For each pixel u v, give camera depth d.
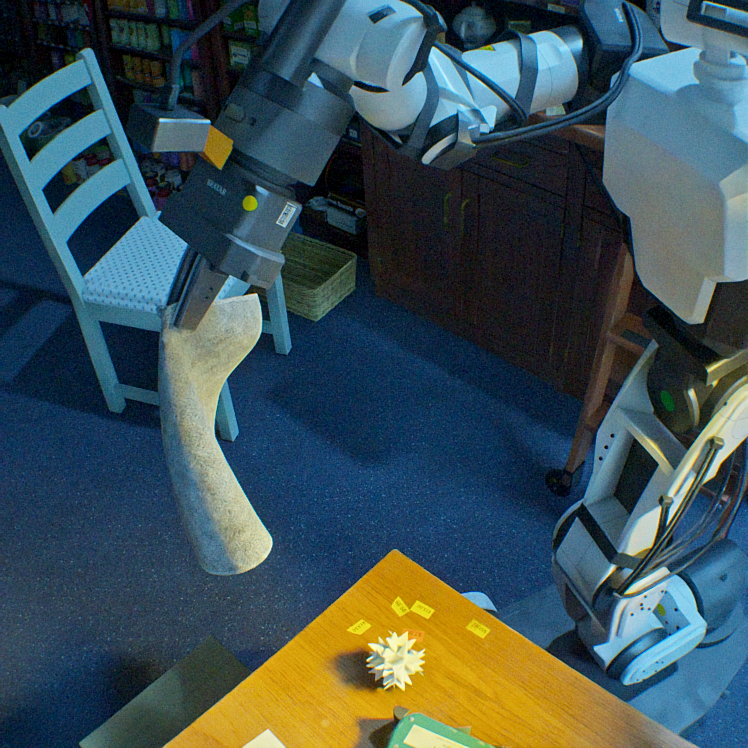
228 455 2.276
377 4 0.525
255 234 0.565
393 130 0.773
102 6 3.301
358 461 2.237
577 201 1.936
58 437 2.359
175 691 1.205
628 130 0.776
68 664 1.776
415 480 2.175
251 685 0.903
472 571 1.948
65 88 2.022
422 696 0.884
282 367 2.542
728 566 1.484
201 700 1.193
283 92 0.532
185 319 0.601
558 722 0.844
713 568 1.481
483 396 2.399
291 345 2.599
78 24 3.577
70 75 2.029
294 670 0.917
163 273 2.105
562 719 0.846
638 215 0.834
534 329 2.303
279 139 0.541
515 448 2.239
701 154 0.699
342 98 0.548
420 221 2.398
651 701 1.469
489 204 2.164
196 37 0.482
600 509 1.166
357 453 2.259
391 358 2.546
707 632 1.552
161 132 0.487
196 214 0.578
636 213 0.836
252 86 0.539
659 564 1.151
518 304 2.295
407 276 2.575
